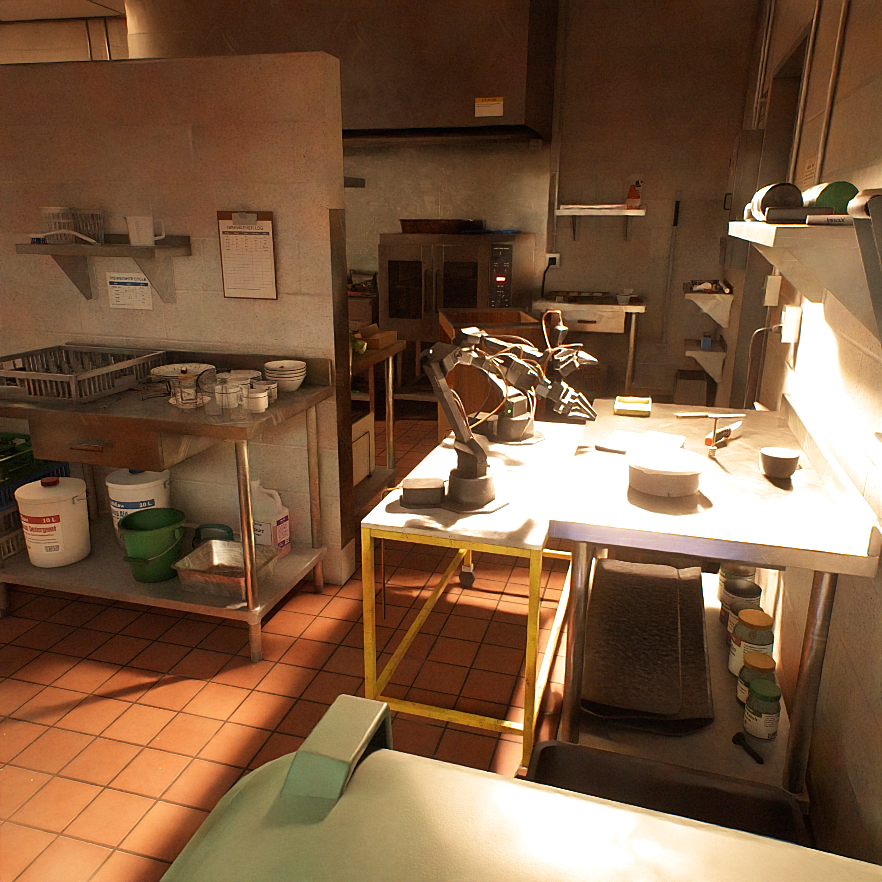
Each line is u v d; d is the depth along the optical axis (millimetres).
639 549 1809
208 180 2755
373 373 5468
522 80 4387
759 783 1539
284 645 2656
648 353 5724
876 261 1092
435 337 5271
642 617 2159
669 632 2082
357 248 6153
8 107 2907
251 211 2720
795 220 1543
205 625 2785
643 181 5403
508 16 4317
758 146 3889
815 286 2104
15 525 3016
